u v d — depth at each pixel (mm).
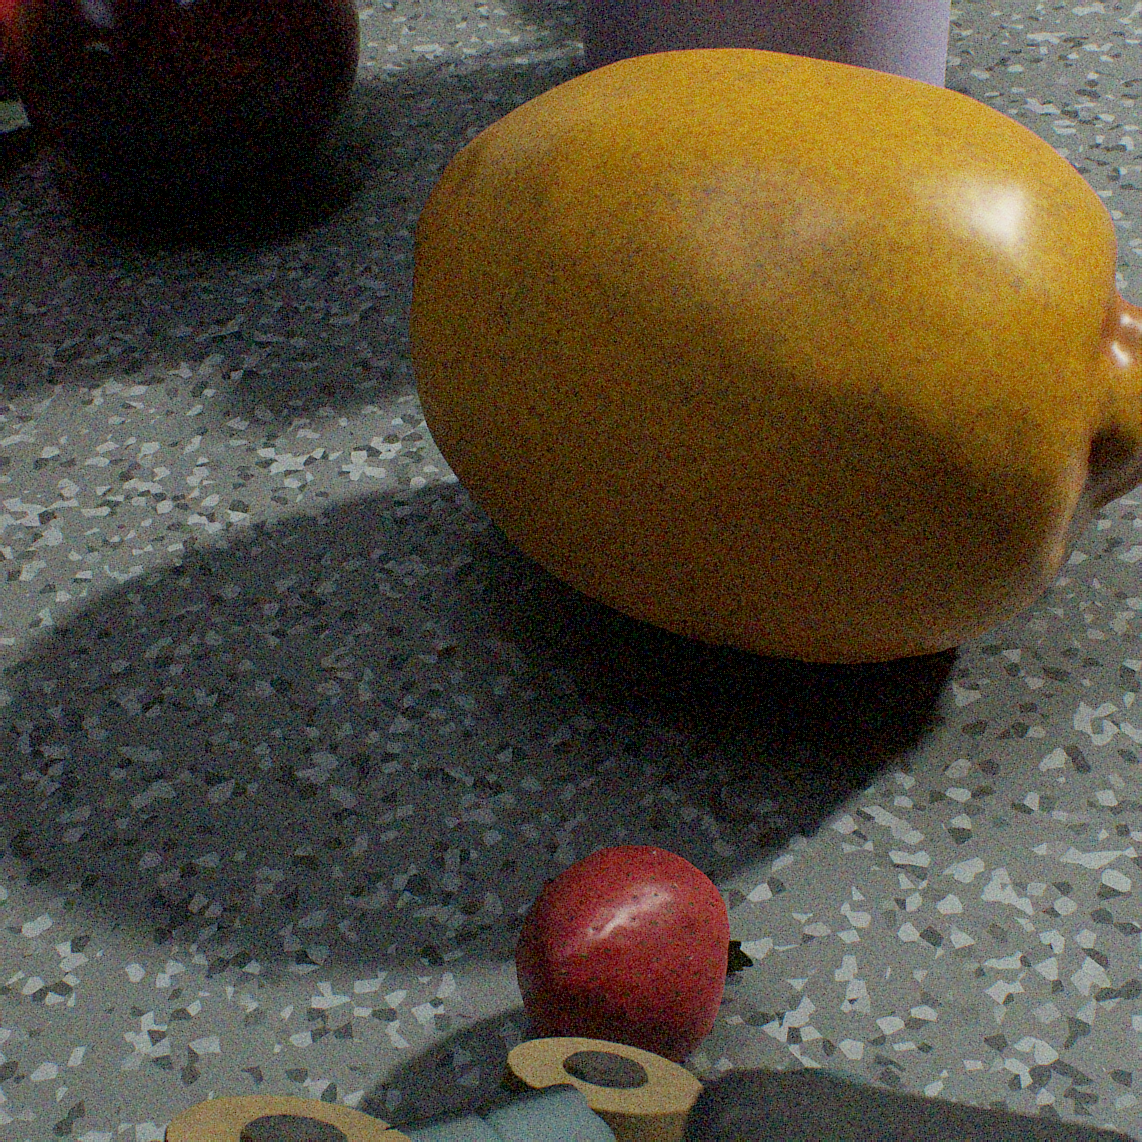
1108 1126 216
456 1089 227
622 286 230
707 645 276
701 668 273
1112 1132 61
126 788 266
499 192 244
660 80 244
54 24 344
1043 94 377
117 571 299
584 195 235
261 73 342
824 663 272
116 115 344
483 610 285
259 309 347
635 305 229
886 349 222
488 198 245
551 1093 134
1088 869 242
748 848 249
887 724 262
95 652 286
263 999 238
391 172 377
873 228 224
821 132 232
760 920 241
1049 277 227
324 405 325
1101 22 396
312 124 355
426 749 266
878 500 226
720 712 267
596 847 251
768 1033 229
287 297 349
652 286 229
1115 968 231
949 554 231
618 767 261
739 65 246
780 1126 57
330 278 352
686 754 261
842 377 223
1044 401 227
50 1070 234
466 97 396
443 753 265
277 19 342
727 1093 60
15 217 377
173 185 355
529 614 284
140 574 298
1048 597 277
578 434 235
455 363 246
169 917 249
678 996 211
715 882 245
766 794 255
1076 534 251
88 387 334
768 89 239
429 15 423
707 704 268
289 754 268
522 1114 131
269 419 323
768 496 228
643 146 235
